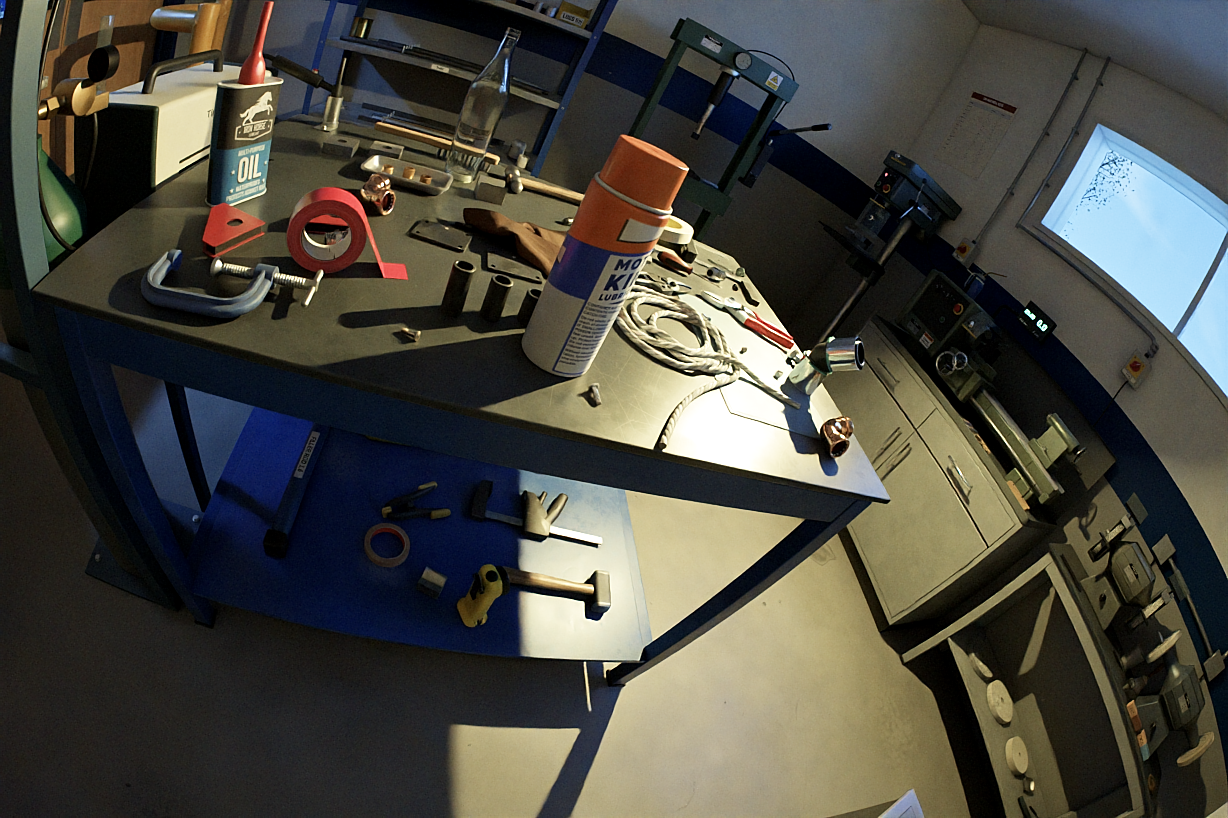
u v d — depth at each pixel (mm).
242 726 668
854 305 2542
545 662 1105
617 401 528
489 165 918
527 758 900
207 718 635
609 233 414
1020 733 1120
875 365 2001
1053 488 1213
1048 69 1400
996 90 1781
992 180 1874
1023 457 1364
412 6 1768
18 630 436
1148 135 903
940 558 1463
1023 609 1390
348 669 882
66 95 260
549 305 475
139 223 387
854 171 2597
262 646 817
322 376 382
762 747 1112
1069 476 1316
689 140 2443
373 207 606
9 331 304
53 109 245
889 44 2003
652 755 1006
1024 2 1218
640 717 1079
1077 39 1097
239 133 432
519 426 448
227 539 779
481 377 463
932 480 1593
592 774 920
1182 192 851
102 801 345
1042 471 1270
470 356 479
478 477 1202
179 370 354
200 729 609
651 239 428
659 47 2070
